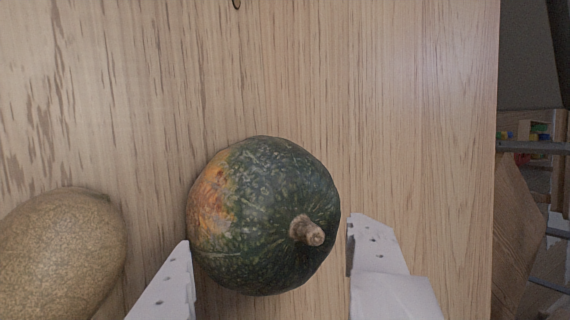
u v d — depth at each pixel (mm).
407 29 223
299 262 127
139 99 132
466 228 292
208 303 157
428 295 63
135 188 134
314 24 178
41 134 115
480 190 301
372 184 216
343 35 191
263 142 128
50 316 83
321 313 199
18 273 79
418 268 255
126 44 128
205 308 156
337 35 188
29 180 114
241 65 156
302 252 128
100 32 123
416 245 250
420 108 239
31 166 114
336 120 193
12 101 110
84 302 89
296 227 119
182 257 98
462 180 281
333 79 189
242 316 168
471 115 281
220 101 151
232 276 118
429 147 249
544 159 2069
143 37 131
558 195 1394
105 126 126
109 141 127
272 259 118
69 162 120
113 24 125
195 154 147
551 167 2114
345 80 195
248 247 112
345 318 212
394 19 215
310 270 133
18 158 112
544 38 626
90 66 122
